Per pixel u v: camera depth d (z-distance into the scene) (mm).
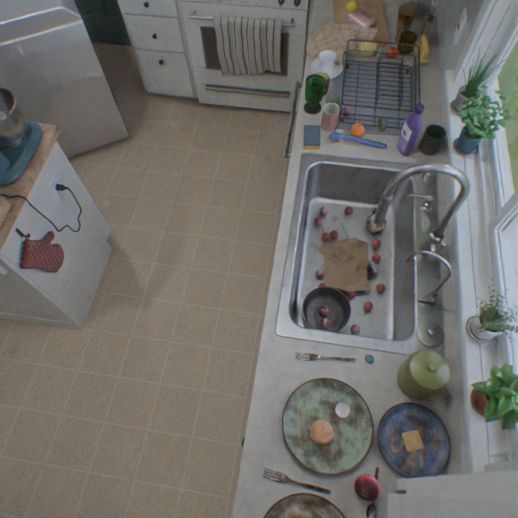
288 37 2568
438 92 1931
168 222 2712
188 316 2411
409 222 1659
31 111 2553
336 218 1881
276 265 1530
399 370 1307
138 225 2705
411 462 1216
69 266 2165
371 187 1826
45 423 2153
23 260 1760
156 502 1981
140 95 3264
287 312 1443
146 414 2166
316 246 1816
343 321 1631
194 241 2643
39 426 2146
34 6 2189
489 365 1191
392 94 1928
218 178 2872
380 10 2188
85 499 1991
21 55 2276
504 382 999
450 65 1838
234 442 2097
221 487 2006
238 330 2367
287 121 3110
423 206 1624
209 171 2902
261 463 1229
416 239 1569
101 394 2216
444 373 1206
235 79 2896
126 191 2834
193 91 3083
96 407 2185
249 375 2250
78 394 2217
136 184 2860
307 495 1168
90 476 2036
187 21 2578
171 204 2778
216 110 3175
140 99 3243
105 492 2004
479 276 1320
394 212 1878
